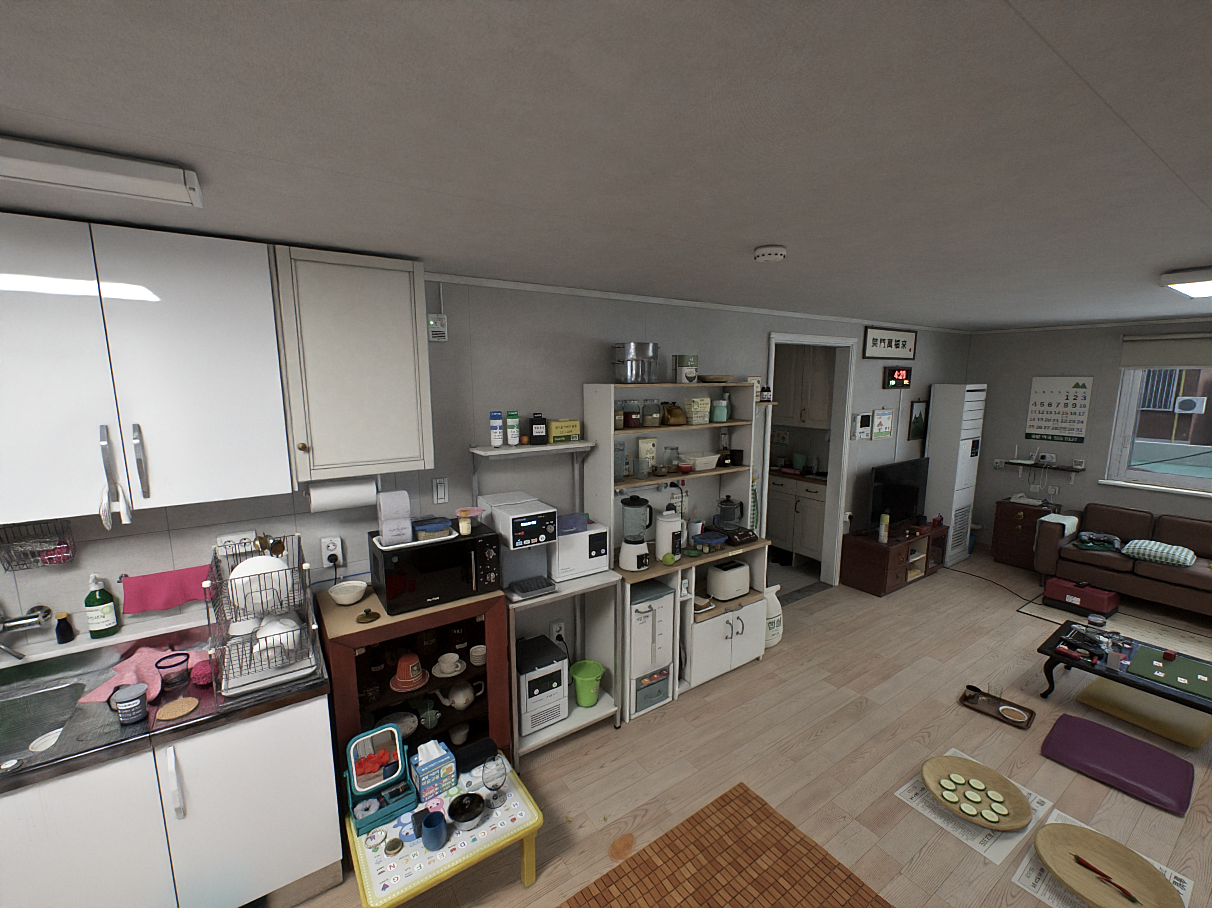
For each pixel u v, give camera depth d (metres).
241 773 1.594
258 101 0.856
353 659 1.859
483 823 1.819
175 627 1.857
